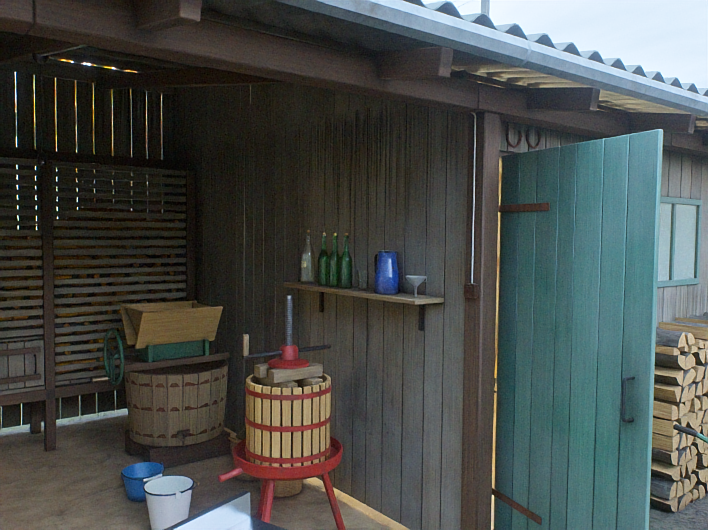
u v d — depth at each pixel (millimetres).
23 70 4983
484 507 2977
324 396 3231
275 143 4380
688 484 3808
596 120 3392
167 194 5628
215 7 2399
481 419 2932
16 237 4668
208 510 1534
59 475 4204
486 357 2933
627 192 2388
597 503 2540
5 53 3489
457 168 3049
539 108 2967
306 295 4120
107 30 1818
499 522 3132
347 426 3803
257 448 3176
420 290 3275
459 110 2844
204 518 1512
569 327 2673
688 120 3340
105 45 1893
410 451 3366
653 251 2279
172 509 3375
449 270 3107
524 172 2925
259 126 4546
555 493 2763
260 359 4620
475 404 2937
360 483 3717
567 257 2678
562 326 2711
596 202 2525
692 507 3814
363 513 3683
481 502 2961
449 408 3131
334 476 3925
